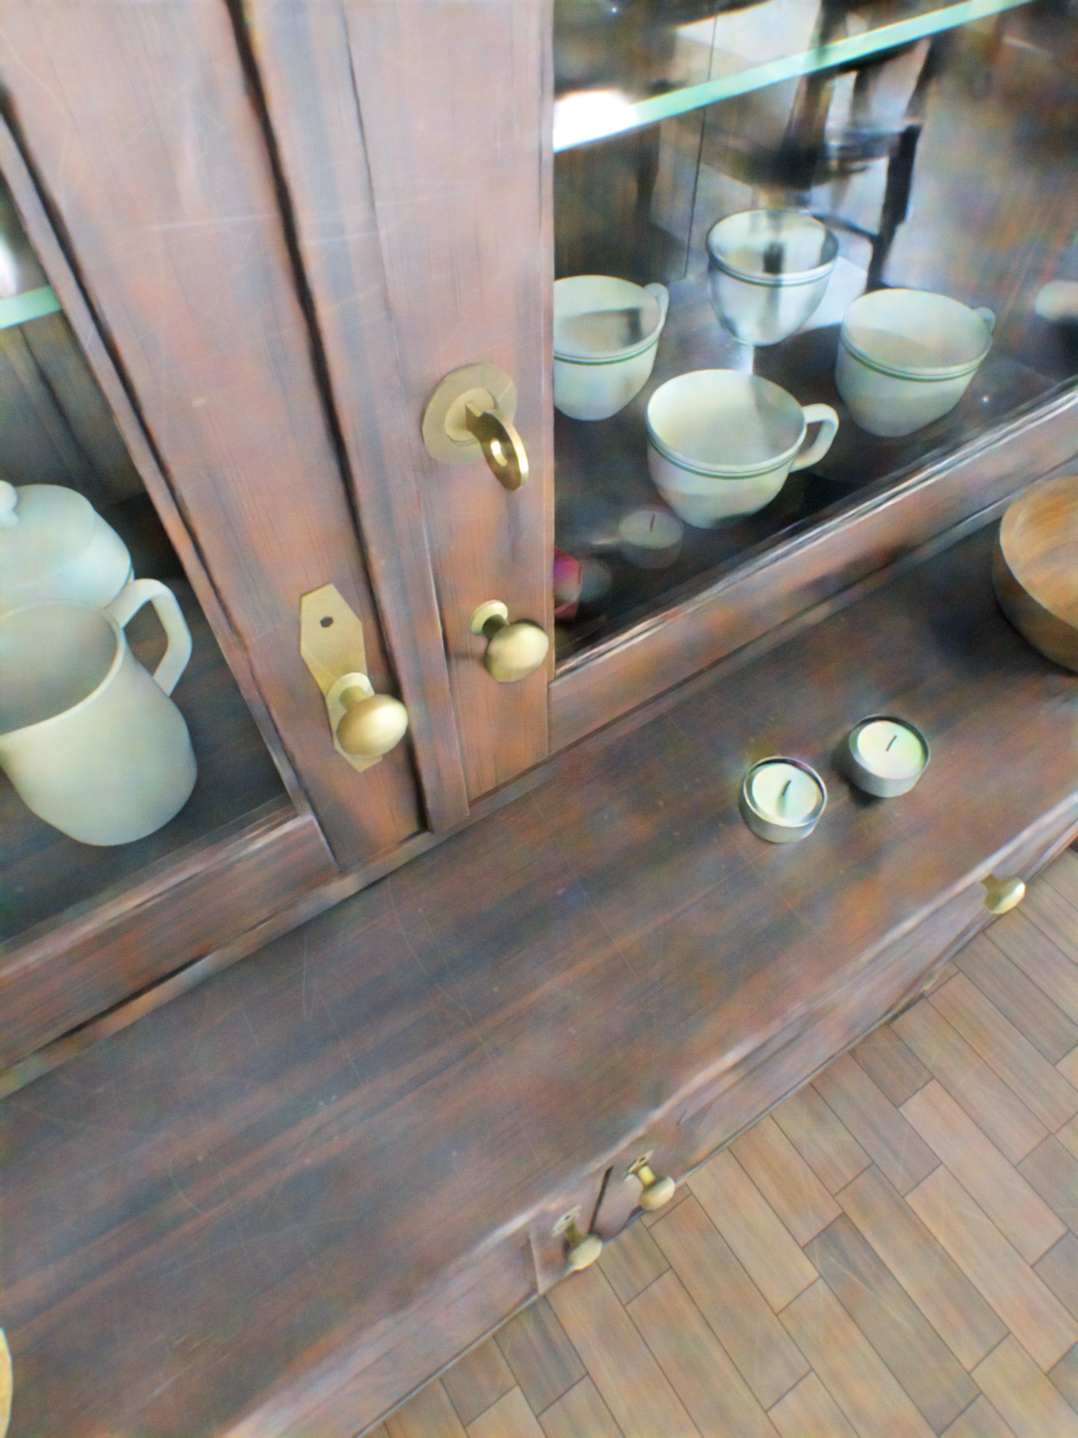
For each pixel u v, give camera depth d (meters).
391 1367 0.603
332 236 0.197
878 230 0.675
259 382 0.219
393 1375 0.652
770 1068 0.687
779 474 0.489
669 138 0.602
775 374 0.624
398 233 0.213
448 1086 0.371
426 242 0.218
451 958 0.403
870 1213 1.096
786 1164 1.128
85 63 0.159
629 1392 0.998
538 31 0.200
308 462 0.243
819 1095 1.175
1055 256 0.576
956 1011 1.236
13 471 0.507
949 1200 1.103
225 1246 0.339
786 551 0.440
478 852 0.433
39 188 0.169
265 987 0.396
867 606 0.522
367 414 0.234
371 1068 0.375
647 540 0.531
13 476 0.509
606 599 0.504
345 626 0.293
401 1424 0.984
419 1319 0.496
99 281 0.184
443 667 0.328
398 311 0.227
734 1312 1.039
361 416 0.233
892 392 0.537
